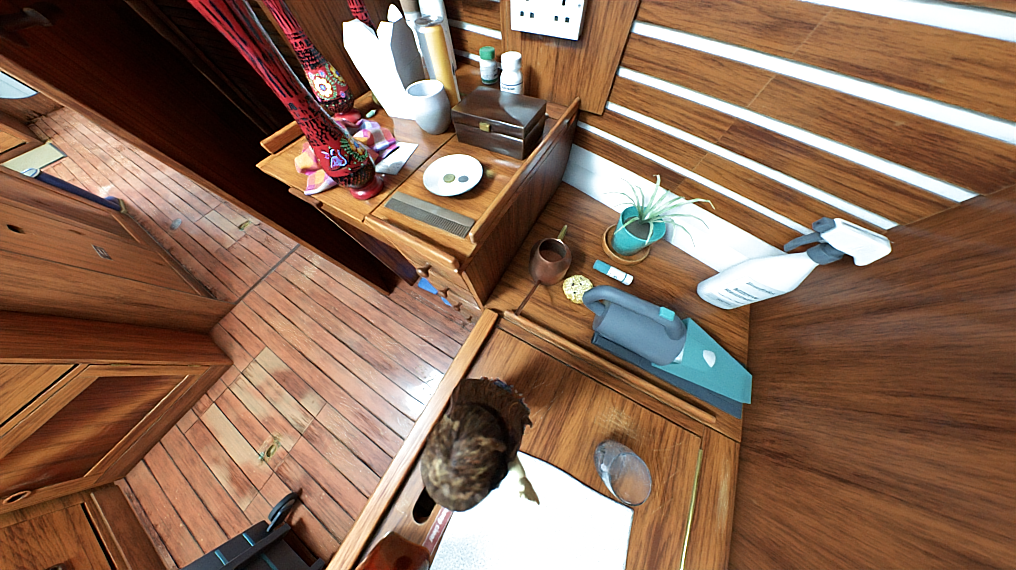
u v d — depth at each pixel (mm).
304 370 947
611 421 393
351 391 907
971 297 217
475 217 348
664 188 504
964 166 232
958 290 226
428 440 153
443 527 331
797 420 313
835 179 310
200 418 865
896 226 300
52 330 614
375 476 776
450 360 959
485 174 393
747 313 475
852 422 260
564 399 412
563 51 411
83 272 673
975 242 228
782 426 327
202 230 1345
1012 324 189
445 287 524
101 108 300
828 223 268
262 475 778
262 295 1119
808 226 369
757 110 317
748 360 433
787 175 347
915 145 245
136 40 482
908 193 272
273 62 210
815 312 355
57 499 660
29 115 2175
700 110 363
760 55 283
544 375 432
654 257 546
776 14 250
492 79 541
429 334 1012
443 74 411
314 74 391
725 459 360
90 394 634
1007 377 182
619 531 321
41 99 2193
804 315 369
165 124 400
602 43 374
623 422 391
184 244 1294
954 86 207
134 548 662
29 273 596
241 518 722
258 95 732
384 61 376
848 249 274
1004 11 173
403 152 429
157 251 1208
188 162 395
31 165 1759
